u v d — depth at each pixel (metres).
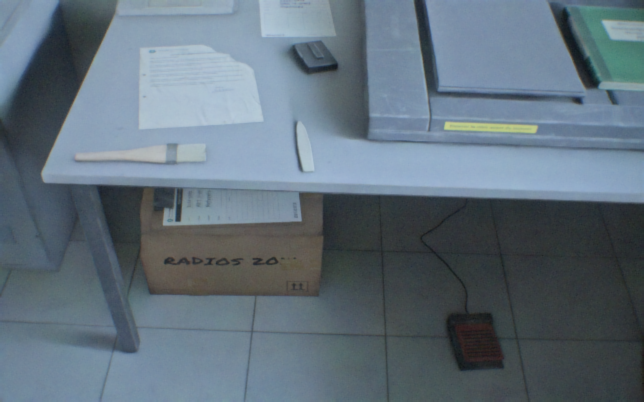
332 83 1.501
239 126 1.389
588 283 2.007
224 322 1.877
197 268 1.844
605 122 1.317
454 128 1.329
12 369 1.751
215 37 1.618
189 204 1.811
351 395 1.732
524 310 1.933
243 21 1.672
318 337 1.853
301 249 1.793
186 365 1.779
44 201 1.850
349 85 1.498
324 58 1.531
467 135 1.343
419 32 1.595
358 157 1.334
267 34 1.630
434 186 1.285
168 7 1.667
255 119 1.404
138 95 1.453
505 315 1.919
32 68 1.721
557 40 1.498
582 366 1.808
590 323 1.906
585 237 2.136
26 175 1.723
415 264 2.042
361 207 2.200
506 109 1.335
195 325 1.867
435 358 1.815
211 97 1.453
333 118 1.416
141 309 1.899
